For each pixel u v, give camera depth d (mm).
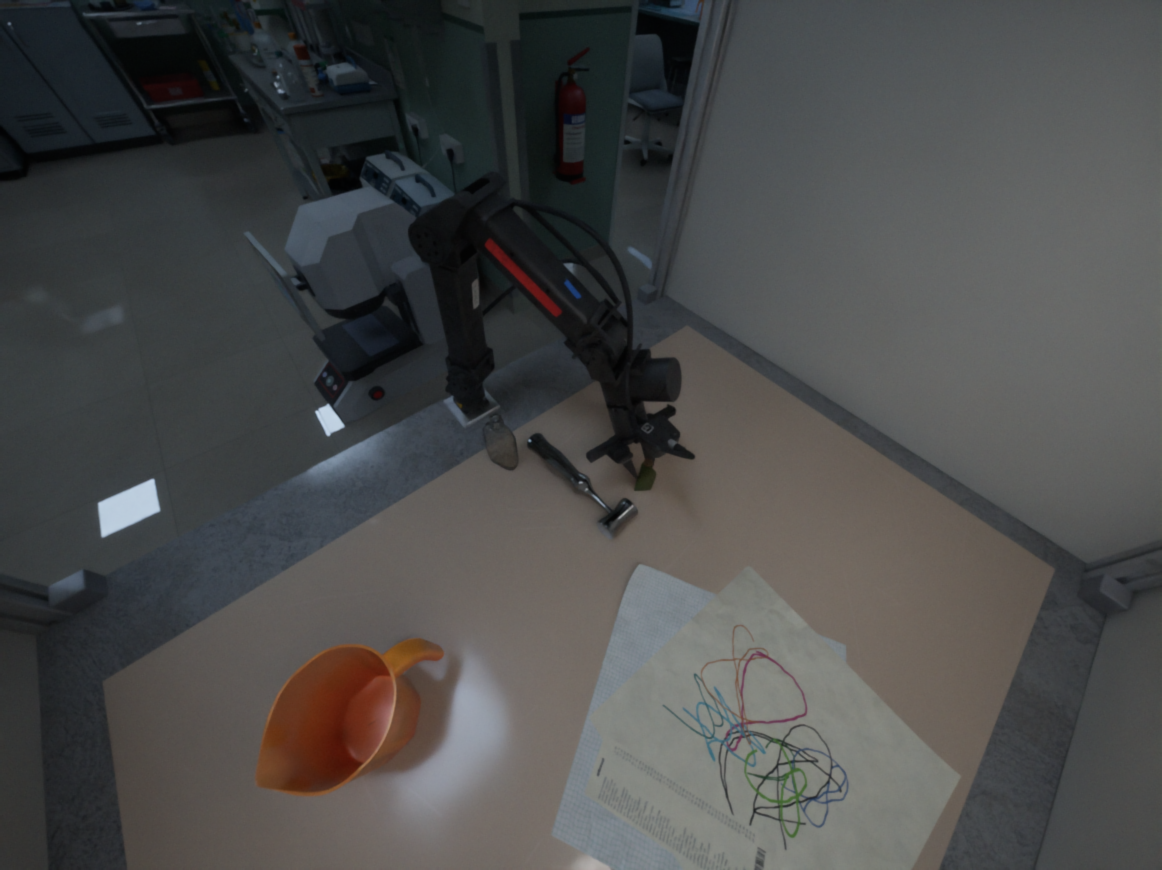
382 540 647
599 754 494
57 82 3150
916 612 614
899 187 620
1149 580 595
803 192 723
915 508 724
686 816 463
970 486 755
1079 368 570
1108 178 474
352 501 689
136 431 1782
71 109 3267
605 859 440
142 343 2118
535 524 675
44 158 3370
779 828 461
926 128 567
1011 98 498
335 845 438
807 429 826
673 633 581
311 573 611
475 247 493
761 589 625
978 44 497
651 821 459
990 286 598
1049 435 631
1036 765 509
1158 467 559
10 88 3044
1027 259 556
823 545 674
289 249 1434
